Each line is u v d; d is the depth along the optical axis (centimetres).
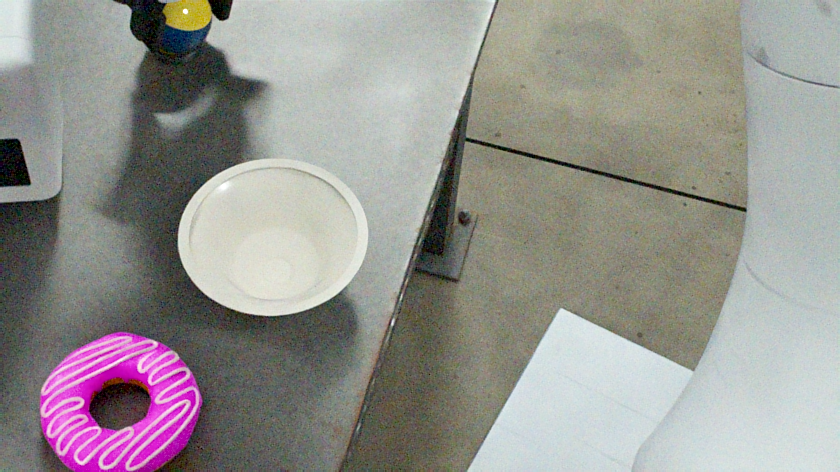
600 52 235.3
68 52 116.8
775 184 55.2
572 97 229.8
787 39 51.4
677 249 215.2
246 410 100.5
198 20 113.4
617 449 100.1
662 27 239.2
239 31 119.2
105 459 94.5
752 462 57.0
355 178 111.9
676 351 205.7
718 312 209.7
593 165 222.7
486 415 198.2
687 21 240.3
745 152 226.1
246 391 101.3
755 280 57.9
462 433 196.4
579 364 103.6
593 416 101.4
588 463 99.4
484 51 233.8
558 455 99.6
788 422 56.5
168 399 96.5
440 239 207.5
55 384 96.6
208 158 112.0
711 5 242.6
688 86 232.6
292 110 115.1
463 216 213.7
